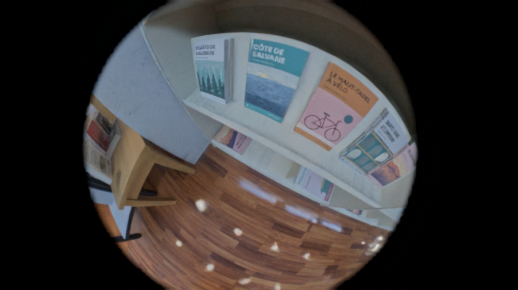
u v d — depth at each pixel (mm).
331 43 132
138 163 241
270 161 601
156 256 313
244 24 189
